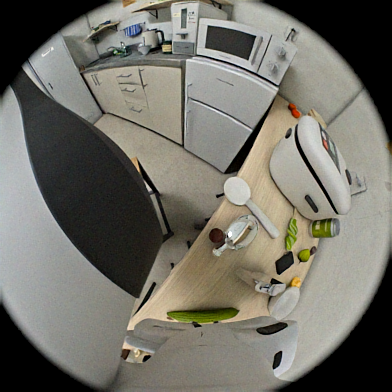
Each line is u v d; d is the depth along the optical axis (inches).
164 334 3.16
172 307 9.18
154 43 14.45
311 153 5.88
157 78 19.25
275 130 14.88
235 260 10.49
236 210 11.64
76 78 19.97
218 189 41.94
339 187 4.65
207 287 9.83
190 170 43.33
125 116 44.09
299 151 7.30
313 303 5.27
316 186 6.88
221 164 38.18
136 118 41.40
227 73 12.26
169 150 45.16
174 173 42.92
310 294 6.75
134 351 6.56
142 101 29.87
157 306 9.15
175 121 32.01
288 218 11.53
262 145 13.78
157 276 34.69
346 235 5.68
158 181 42.10
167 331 3.52
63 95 21.12
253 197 12.00
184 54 14.02
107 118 50.74
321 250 9.41
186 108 25.39
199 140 34.37
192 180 42.46
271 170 11.84
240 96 15.25
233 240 9.97
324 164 5.18
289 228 10.66
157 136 46.82
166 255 36.51
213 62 12.48
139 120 41.76
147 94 25.99
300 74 9.05
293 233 10.04
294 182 9.08
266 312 8.66
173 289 9.72
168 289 9.70
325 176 5.46
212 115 23.29
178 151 45.12
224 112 20.86
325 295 4.38
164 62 13.96
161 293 9.56
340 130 8.66
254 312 8.81
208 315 7.97
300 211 10.77
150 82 21.17
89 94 33.63
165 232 38.22
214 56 11.59
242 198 11.60
